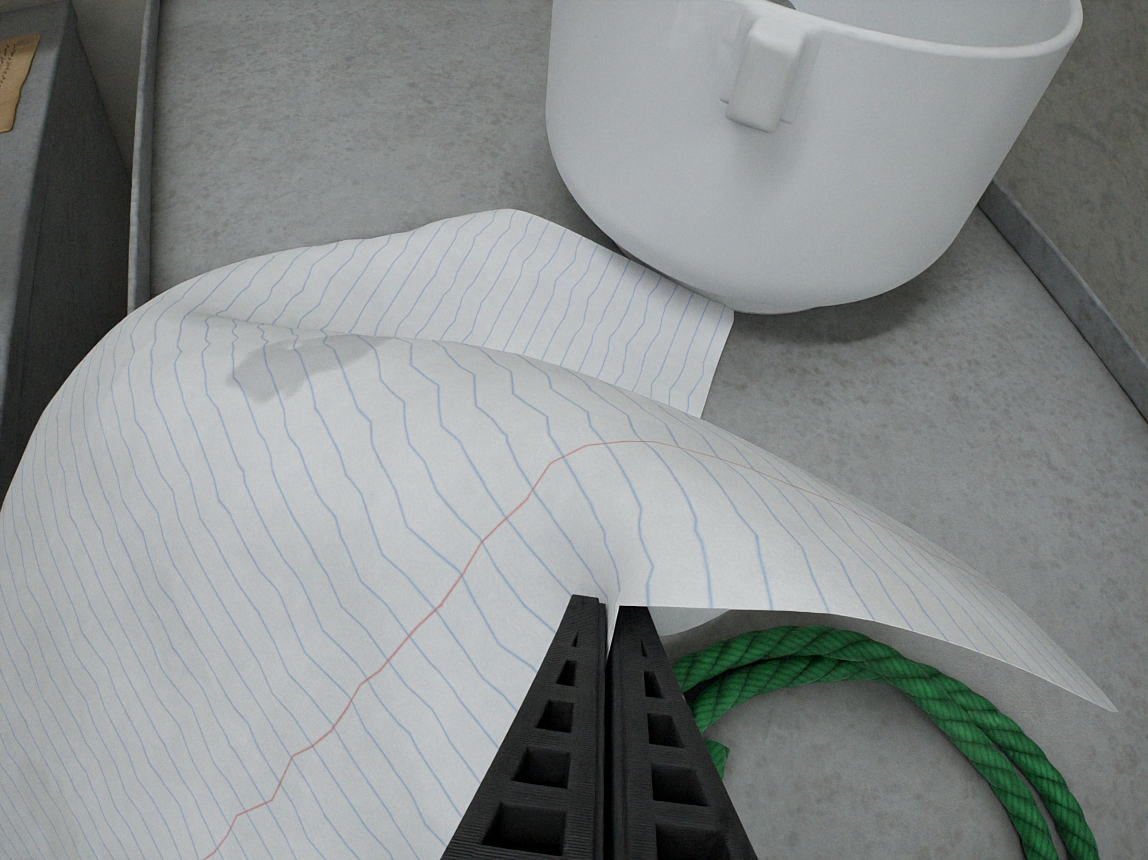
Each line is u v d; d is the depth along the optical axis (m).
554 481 0.128
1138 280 0.439
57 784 0.207
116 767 0.194
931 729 0.260
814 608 0.102
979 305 0.378
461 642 0.138
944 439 0.329
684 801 0.083
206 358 0.194
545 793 0.075
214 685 0.174
